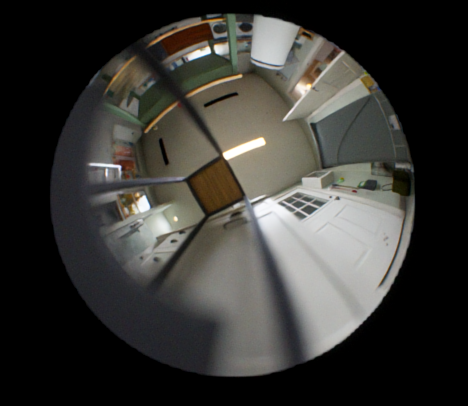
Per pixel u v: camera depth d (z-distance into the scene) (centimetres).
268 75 96.7
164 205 190.7
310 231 17.5
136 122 36.4
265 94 147.2
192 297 11.7
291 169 198.8
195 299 11.1
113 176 73.3
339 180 85.5
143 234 145.3
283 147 187.7
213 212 65.3
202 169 58.9
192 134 193.9
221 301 10.3
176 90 5.6
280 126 173.7
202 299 11.1
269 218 37.4
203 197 66.2
